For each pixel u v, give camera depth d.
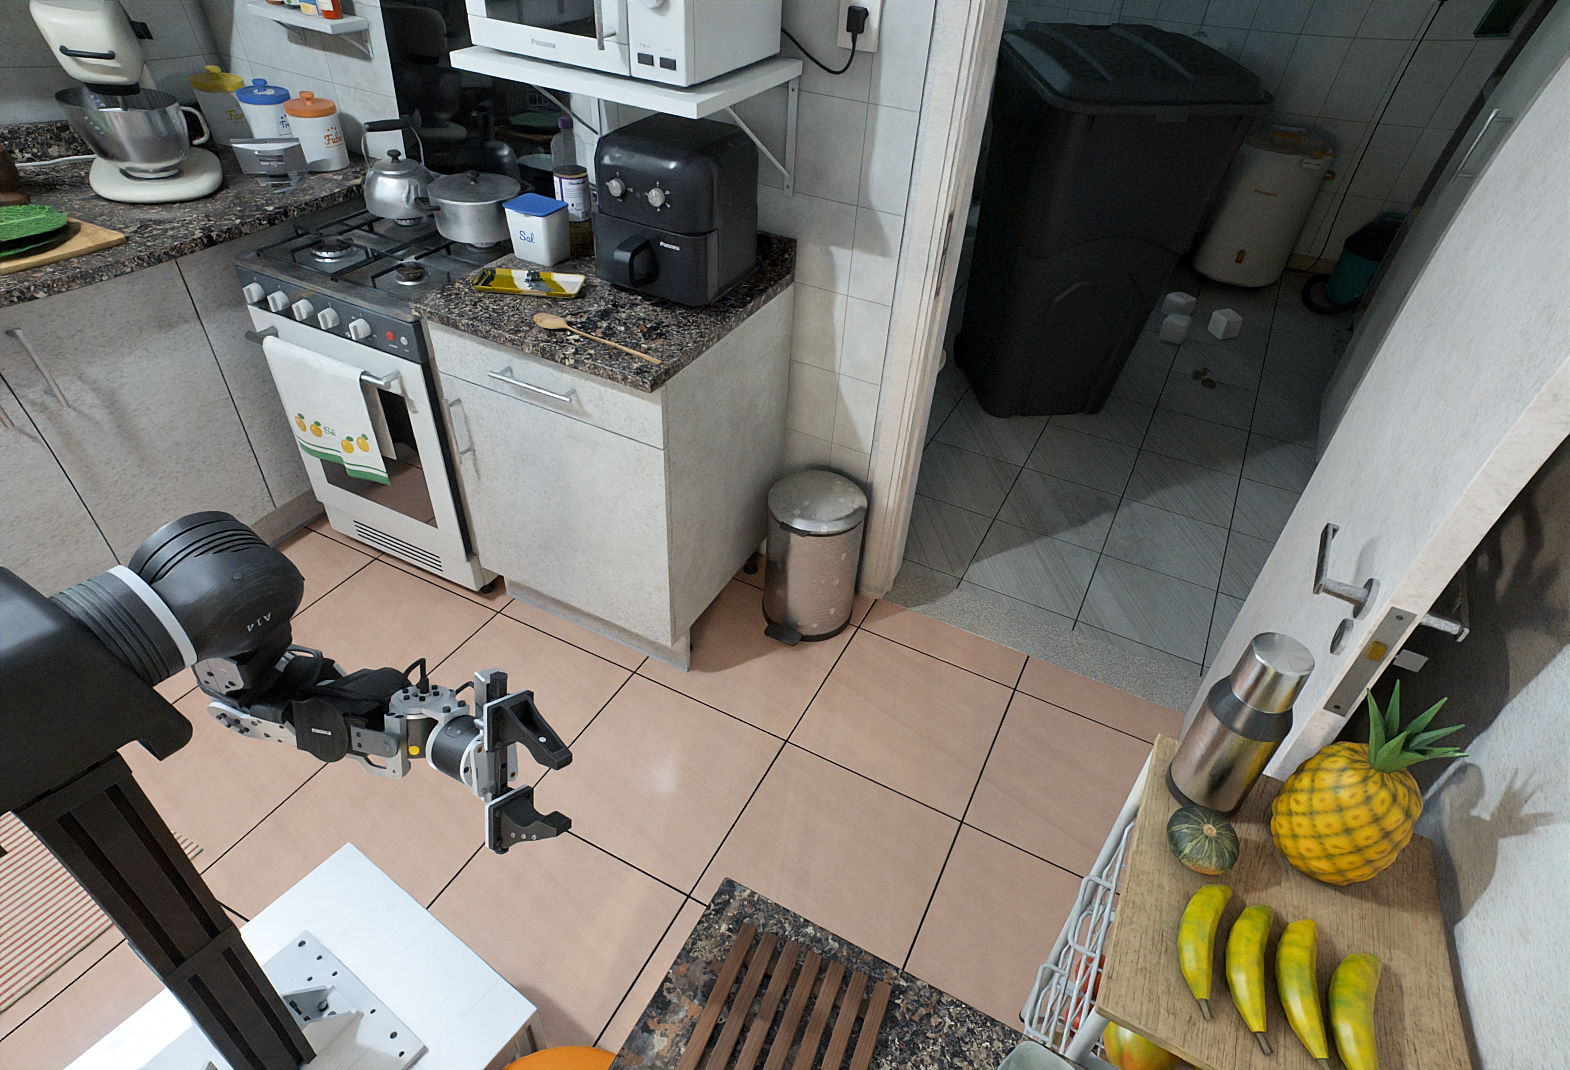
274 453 2.381
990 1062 0.897
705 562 2.131
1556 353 0.806
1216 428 3.311
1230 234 4.156
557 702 2.168
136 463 2.072
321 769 1.998
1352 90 4.070
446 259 2.097
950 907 1.817
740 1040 0.900
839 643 2.365
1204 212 2.762
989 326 3.181
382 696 0.897
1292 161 3.898
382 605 2.396
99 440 1.988
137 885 0.814
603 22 1.522
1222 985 0.909
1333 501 1.456
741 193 1.800
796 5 1.730
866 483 2.294
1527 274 0.982
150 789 1.942
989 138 4.565
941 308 1.979
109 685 0.684
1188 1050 0.861
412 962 1.224
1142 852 1.019
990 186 3.059
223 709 0.911
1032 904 1.831
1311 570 1.410
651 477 1.819
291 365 2.021
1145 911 0.965
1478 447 0.881
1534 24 3.327
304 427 2.137
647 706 2.171
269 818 1.899
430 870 1.824
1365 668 1.014
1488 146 2.483
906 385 2.069
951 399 3.387
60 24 1.924
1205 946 0.908
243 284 2.061
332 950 1.233
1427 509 0.953
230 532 0.772
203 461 2.212
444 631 2.332
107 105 2.132
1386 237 3.956
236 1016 0.984
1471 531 0.885
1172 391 3.512
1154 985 0.905
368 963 1.221
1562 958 0.835
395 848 1.858
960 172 1.796
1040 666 2.340
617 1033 1.605
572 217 2.037
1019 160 2.770
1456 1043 0.892
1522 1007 0.863
